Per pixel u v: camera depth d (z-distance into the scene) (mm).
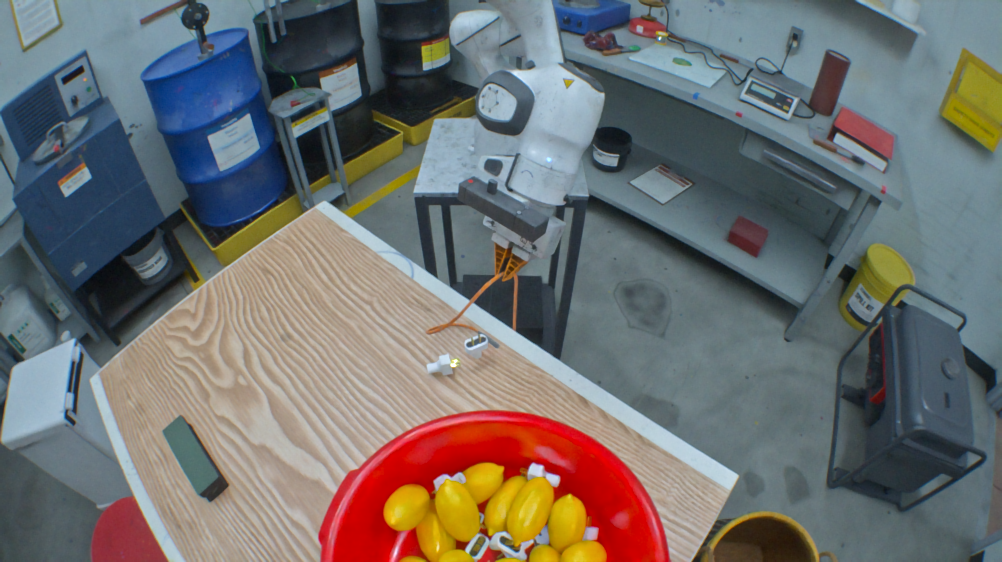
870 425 1493
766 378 1752
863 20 1361
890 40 1322
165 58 1688
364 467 505
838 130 1356
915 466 1109
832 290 2098
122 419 637
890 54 1356
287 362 756
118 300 1784
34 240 1499
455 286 1861
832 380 1732
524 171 593
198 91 1573
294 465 631
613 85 2477
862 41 1423
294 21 1808
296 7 2020
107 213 1452
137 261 1726
